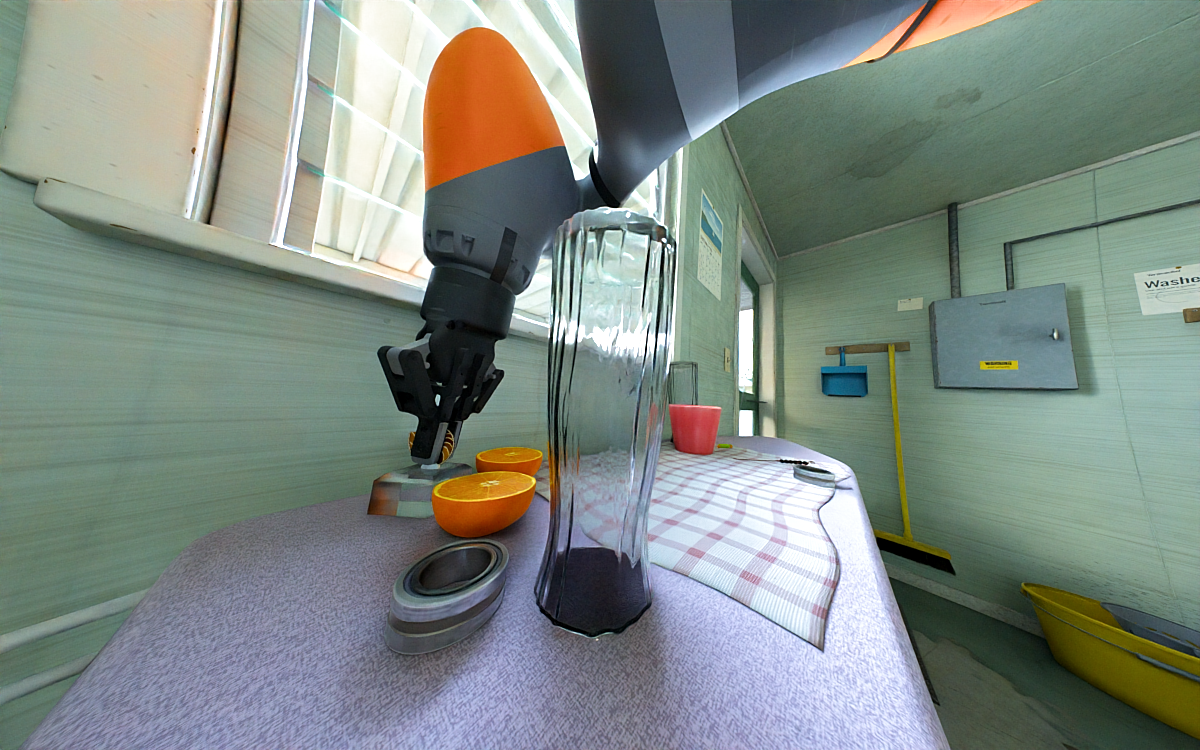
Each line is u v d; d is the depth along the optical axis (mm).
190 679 103
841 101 1155
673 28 146
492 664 104
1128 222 1390
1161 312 1316
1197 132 1340
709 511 251
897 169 1455
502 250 229
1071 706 1089
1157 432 1287
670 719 91
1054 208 1504
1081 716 1063
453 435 248
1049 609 1248
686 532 208
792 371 2113
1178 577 1244
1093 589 1329
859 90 1121
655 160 217
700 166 1051
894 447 1717
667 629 123
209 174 246
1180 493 1253
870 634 133
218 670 105
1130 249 1376
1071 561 1359
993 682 1118
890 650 126
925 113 1205
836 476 428
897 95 1140
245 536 184
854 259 1962
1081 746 972
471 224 217
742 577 161
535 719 89
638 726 89
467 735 85
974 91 1139
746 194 1578
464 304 224
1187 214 1325
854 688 108
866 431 1803
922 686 118
